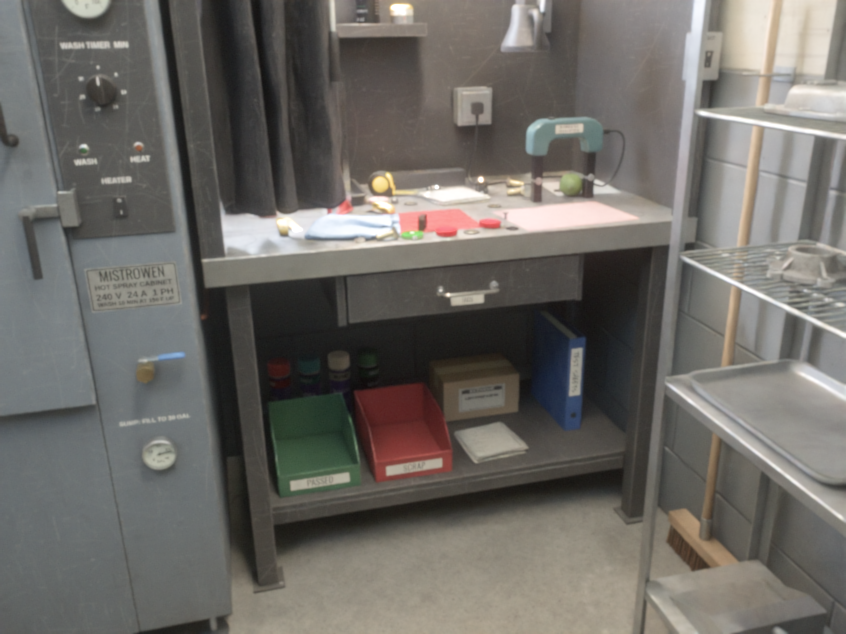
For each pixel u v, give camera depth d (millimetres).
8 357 1400
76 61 1290
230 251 1659
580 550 2073
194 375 1531
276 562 1940
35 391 1433
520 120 2381
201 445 1586
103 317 1448
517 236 1760
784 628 1518
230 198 1714
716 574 1737
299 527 2190
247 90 1565
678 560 2028
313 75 1631
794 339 1590
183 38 1458
